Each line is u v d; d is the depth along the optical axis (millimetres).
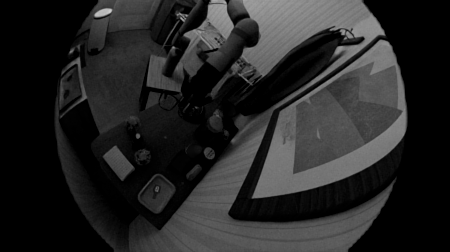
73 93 367
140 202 302
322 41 494
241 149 499
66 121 323
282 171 209
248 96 728
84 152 615
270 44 1243
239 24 328
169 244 208
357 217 57
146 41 1689
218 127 537
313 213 99
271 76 610
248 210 169
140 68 1417
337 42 435
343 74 298
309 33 1003
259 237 130
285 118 401
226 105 727
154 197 352
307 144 216
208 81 362
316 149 187
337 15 742
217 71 357
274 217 132
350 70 275
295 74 589
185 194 435
